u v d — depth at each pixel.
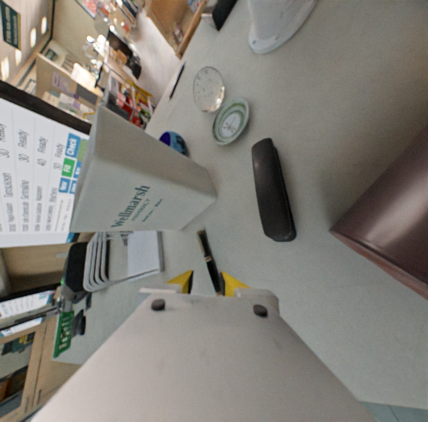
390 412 0.586
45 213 0.360
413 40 0.140
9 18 2.657
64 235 0.466
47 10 6.120
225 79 0.320
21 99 0.191
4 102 0.184
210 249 0.280
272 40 0.239
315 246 0.169
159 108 0.563
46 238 0.443
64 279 0.603
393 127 0.141
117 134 0.149
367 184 0.147
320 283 0.161
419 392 0.112
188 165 0.251
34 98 0.205
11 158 0.237
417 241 0.069
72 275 0.607
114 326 0.562
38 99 0.209
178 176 0.200
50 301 1.074
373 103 0.153
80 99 4.559
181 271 0.330
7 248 0.593
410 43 0.141
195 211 0.294
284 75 0.226
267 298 0.070
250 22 0.293
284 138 0.212
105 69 2.981
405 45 0.143
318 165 0.178
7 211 0.314
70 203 0.365
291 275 0.181
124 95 2.370
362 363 0.133
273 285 0.194
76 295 0.627
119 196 0.167
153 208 0.219
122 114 1.995
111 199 0.166
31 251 0.675
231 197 0.263
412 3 0.144
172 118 0.473
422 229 0.069
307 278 0.170
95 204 0.163
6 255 0.628
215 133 0.297
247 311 0.052
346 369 0.139
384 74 0.150
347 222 0.109
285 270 0.187
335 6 0.191
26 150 0.236
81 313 0.962
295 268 0.180
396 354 0.121
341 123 0.169
